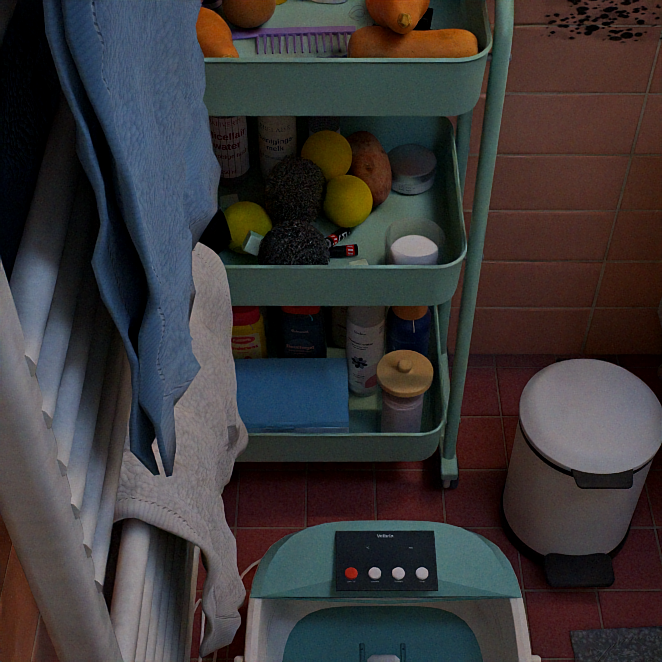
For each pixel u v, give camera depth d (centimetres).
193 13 76.4
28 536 59.3
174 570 98.9
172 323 62.3
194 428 89.9
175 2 68.7
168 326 58.8
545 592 158.7
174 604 97.1
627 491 148.0
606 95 149.0
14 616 79.6
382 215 146.1
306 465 173.0
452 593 139.3
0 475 55.1
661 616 156.3
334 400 157.0
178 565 99.7
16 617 80.1
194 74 76.6
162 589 89.5
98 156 51.8
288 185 135.3
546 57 144.5
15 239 65.1
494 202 162.8
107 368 70.8
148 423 65.6
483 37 114.6
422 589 136.8
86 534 63.1
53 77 77.8
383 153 144.8
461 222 134.7
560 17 140.1
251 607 138.7
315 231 133.0
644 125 152.6
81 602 64.8
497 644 146.9
